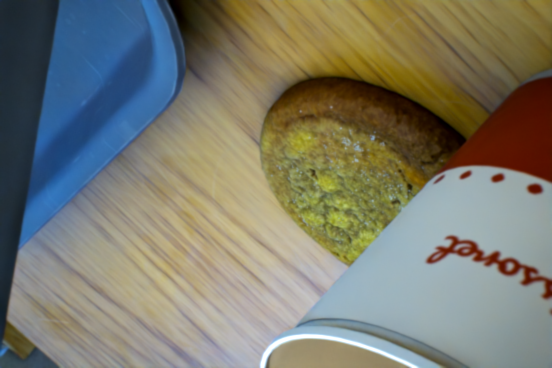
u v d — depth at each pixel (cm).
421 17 36.9
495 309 30.2
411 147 39.4
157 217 53.4
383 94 39.7
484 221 31.8
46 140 52.7
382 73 39.5
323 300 32.4
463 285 30.6
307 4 39.2
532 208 31.9
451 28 36.6
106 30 45.2
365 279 31.8
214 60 43.7
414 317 30.2
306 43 40.5
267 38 41.4
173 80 41.2
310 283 50.5
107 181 53.6
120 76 45.7
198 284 55.5
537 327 30.2
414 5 36.8
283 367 33.9
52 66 48.8
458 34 36.6
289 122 41.9
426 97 39.2
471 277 30.7
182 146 48.6
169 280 56.7
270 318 54.2
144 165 51.0
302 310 52.3
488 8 35.3
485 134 34.5
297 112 41.4
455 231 31.8
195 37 43.4
